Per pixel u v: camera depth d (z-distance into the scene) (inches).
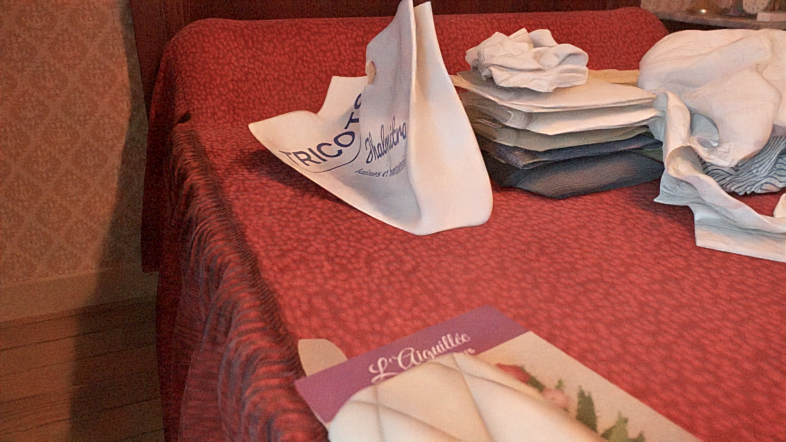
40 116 57.56
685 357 20.79
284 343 20.86
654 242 28.98
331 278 25.16
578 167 36.01
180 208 35.47
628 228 30.40
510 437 15.48
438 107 31.28
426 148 30.12
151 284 67.33
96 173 61.39
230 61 50.05
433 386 17.00
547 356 20.43
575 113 35.39
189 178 35.54
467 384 17.21
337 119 42.60
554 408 16.84
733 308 23.69
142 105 60.70
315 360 20.15
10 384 53.71
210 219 29.96
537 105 32.38
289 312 22.39
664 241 29.09
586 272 26.16
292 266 25.69
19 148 57.87
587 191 34.28
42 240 61.76
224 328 24.00
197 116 46.00
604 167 35.45
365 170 37.18
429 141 30.65
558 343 21.45
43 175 59.56
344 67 53.86
